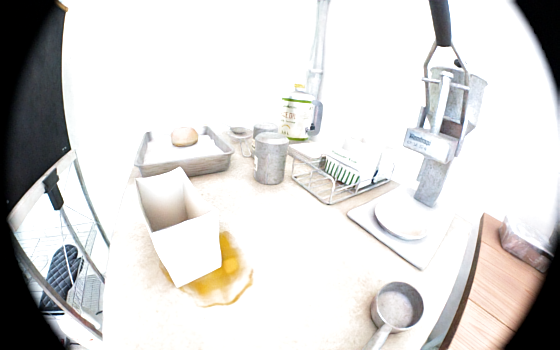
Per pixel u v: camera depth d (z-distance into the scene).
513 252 0.178
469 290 0.149
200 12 0.554
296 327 0.134
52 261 0.266
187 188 0.219
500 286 0.133
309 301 0.160
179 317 0.123
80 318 0.193
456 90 0.202
